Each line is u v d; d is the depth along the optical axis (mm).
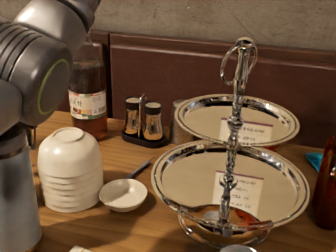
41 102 403
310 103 1304
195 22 1369
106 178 846
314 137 1354
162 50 1354
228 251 564
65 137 720
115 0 1405
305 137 1362
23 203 576
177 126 984
